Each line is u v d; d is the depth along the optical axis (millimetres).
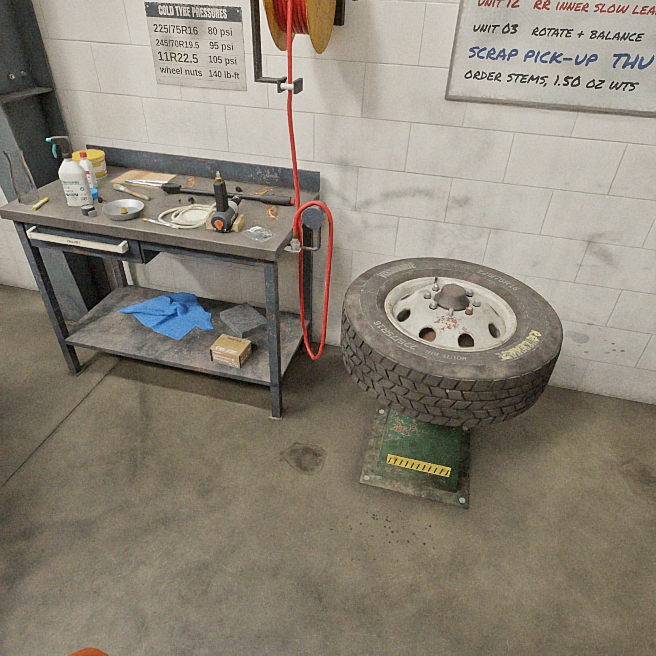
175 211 1958
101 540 1771
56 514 1849
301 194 2147
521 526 1869
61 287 2631
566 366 2432
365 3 1768
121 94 2200
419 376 1409
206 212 1957
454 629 1568
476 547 1795
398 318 1789
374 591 1656
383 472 2003
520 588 1679
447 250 2237
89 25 2060
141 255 1927
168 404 2328
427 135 1974
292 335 2427
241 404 2343
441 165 2027
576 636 1562
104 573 1676
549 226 2060
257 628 1552
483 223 2123
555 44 1685
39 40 2109
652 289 2103
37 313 2890
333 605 1615
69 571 1678
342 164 2130
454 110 1897
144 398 2355
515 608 1626
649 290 2109
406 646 1524
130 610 1583
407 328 1618
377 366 1488
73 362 2431
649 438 2249
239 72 2013
